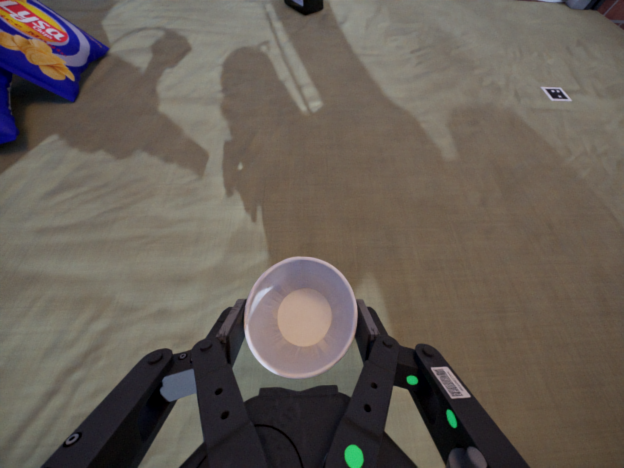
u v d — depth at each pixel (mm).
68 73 304
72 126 289
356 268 221
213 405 65
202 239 226
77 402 162
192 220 236
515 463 59
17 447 150
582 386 185
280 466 57
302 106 333
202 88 340
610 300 220
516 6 564
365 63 399
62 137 279
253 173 269
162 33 409
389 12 506
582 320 210
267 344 138
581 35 505
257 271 214
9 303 190
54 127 286
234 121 310
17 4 279
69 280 201
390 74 387
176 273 209
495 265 231
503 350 194
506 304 213
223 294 203
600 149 325
